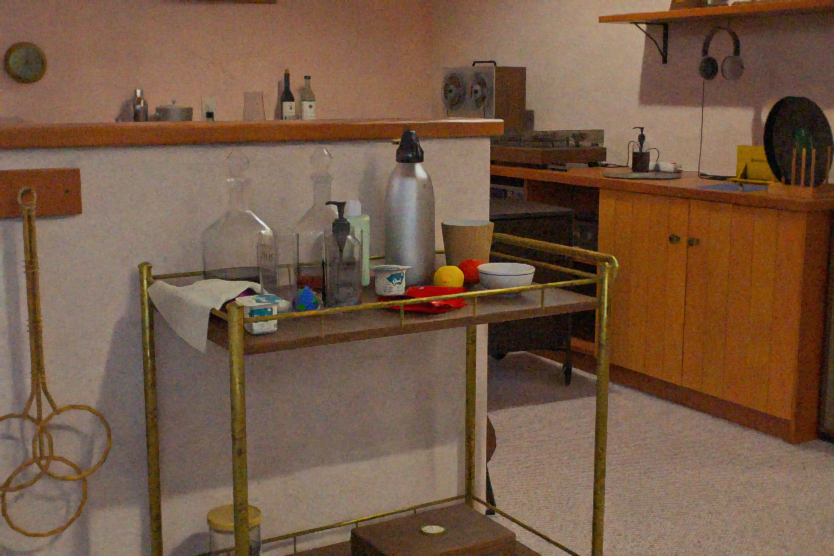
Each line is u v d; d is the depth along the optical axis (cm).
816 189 339.3
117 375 199.3
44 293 190.4
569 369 412.4
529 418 375.3
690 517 289.3
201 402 208.6
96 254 194.0
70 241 191.4
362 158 218.7
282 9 555.0
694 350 378.4
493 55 554.8
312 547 226.1
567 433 359.1
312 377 220.2
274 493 219.6
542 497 303.2
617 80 477.6
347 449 226.9
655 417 376.7
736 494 305.7
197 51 535.5
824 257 341.7
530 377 428.1
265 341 163.2
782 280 343.0
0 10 486.6
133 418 202.1
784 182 348.3
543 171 443.3
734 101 422.1
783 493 306.5
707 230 368.2
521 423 369.7
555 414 379.9
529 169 453.8
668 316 387.8
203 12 534.2
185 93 535.5
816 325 344.6
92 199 192.2
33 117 500.5
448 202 230.8
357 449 228.2
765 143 346.0
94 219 192.9
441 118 237.4
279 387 216.7
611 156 485.3
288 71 551.2
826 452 340.9
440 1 592.2
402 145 205.1
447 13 587.4
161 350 202.9
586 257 204.3
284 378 217.0
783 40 399.7
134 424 202.3
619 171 443.9
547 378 426.7
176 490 208.6
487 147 233.8
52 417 187.1
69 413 195.8
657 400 397.1
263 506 218.8
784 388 346.1
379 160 220.7
